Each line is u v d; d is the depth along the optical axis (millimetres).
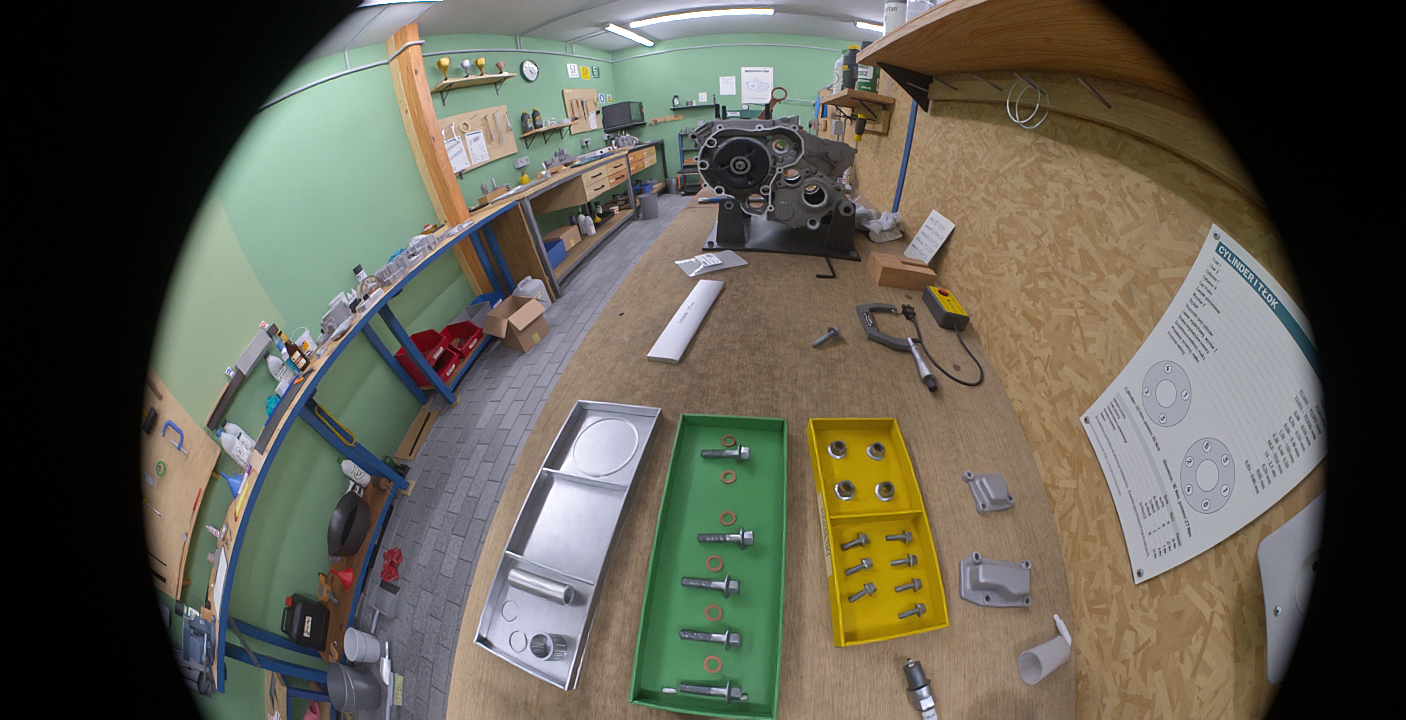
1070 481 236
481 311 1699
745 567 246
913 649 205
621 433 317
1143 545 125
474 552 1095
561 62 1383
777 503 274
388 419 1322
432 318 1536
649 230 2864
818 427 309
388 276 799
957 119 292
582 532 262
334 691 463
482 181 1484
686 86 2504
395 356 1256
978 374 367
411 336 1357
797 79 2317
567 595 229
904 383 353
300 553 648
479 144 1229
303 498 708
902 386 351
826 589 236
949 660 196
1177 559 85
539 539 258
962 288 444
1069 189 153
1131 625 118
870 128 667
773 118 2903
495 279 1814
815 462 282
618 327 423
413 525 1147
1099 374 190
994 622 206
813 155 476
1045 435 280
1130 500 148
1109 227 123
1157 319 103
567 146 2245
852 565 243
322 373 551
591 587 237
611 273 2307
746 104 2603
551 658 190
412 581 995
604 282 2224
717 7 1019
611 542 246
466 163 1225
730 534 250
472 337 1608
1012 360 338
